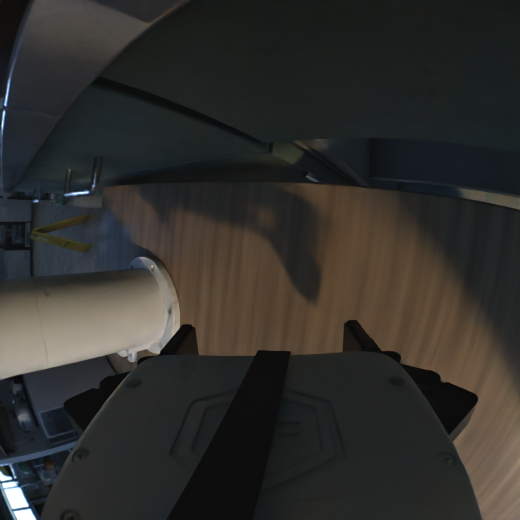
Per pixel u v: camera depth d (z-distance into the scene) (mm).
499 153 255
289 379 76
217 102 112
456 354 141
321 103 103
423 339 155
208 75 86
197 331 277
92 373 1819
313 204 199
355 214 182
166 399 66
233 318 247
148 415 58
